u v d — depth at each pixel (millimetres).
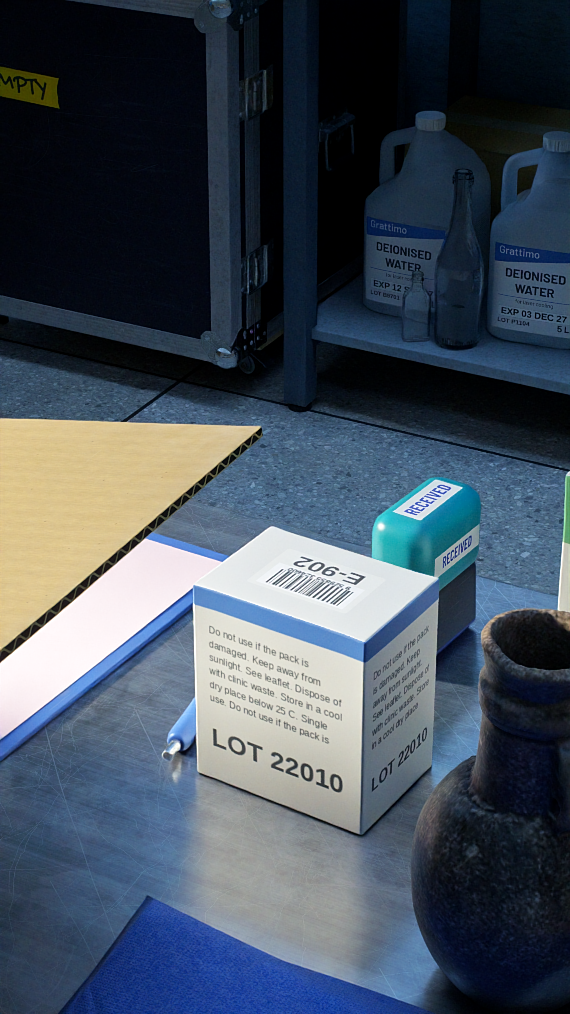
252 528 1084
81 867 835
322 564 860
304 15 2965
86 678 952
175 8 3005
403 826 859
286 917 808
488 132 3372
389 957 787
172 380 3380
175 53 3039
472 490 958
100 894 820
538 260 3083
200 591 846
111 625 992
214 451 665
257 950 780
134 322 3291
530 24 3531
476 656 974
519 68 3575
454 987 772
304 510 2987
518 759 708
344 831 856
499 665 695
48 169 3243
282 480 3070
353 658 814
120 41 3077
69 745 911
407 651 841
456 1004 764
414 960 785
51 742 913
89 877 829
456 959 736
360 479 3072
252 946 782
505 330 3157
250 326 3259
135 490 647
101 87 3129
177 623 1001
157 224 3187
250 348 3276
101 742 913
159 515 627
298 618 823
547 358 3116
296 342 3215
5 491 666
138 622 995
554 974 727
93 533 622
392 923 804
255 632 838
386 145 3231
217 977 764
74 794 879
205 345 3238
